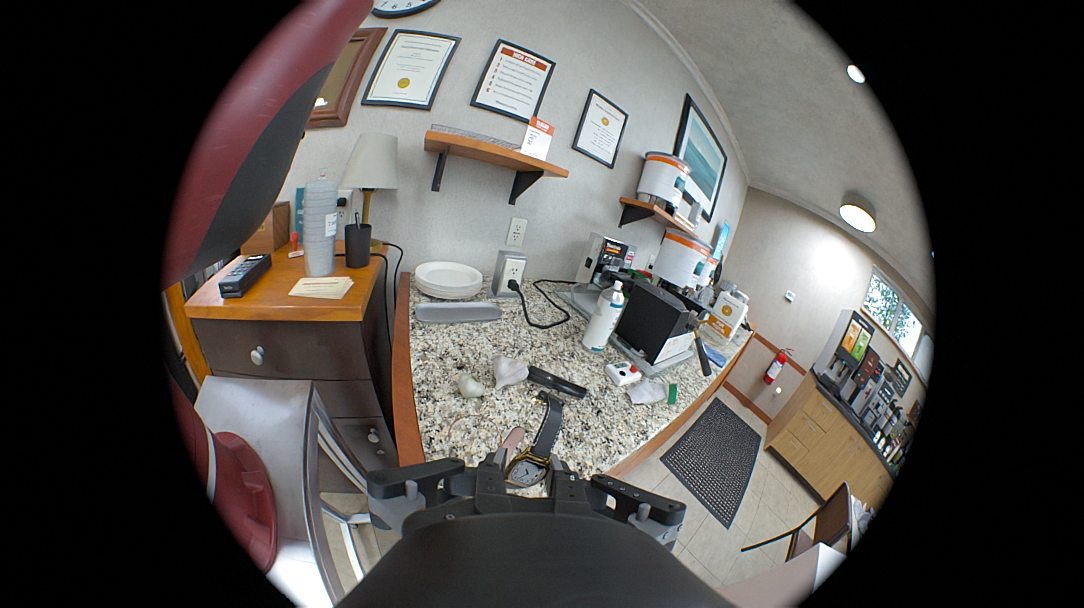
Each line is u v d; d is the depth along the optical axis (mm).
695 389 551
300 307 228
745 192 1928
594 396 446
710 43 427
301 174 334
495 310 650
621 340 669
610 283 927
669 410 450
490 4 281
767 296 1867
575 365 529
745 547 449
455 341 479
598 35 500
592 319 583
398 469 66
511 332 580
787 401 1497
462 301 649
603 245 803
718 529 662
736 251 2199
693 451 1319
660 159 834
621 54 592
